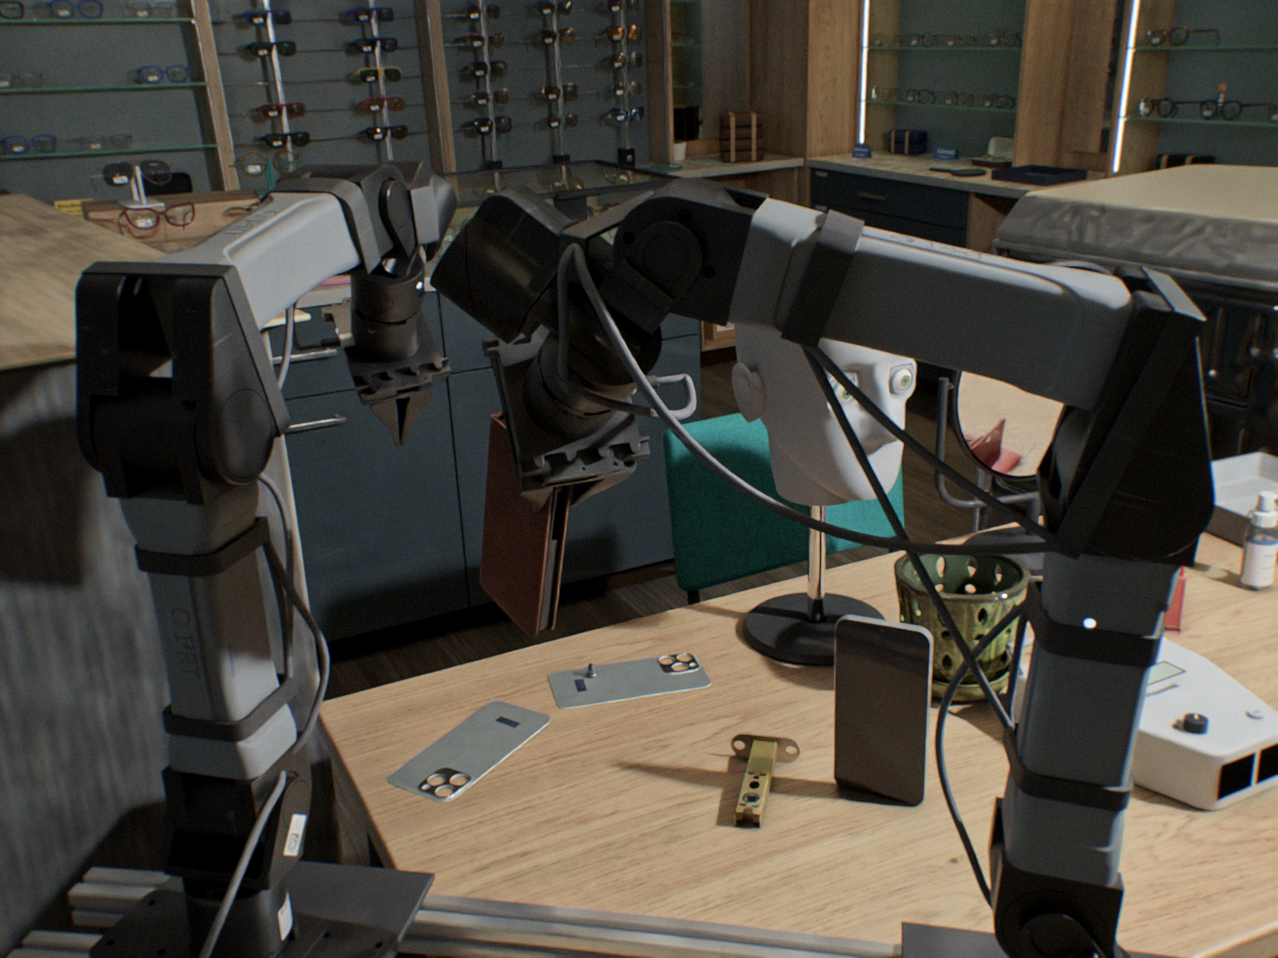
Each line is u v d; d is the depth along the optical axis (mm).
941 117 4778
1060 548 613
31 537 1248
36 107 4120
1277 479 1690
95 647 1314
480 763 1150
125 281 743
